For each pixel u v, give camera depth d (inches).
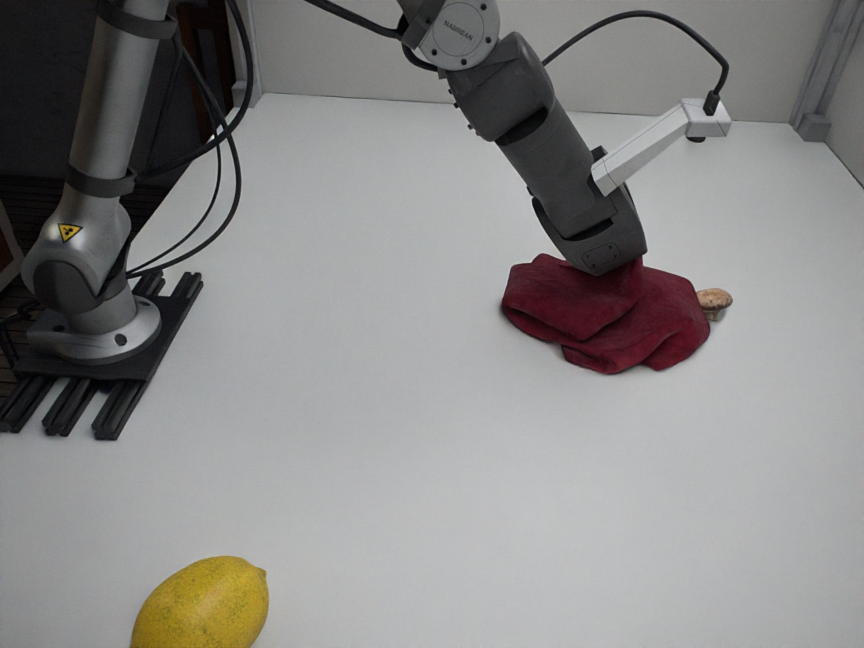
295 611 20.94
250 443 25.91
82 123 22.76
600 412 27.76
